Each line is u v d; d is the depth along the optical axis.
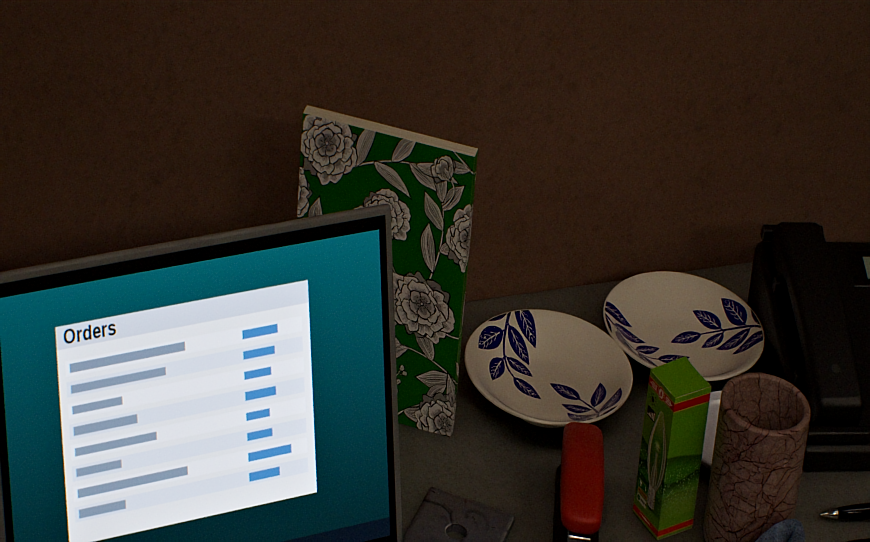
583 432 2.023
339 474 1.885
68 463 1.782
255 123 2.090
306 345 1.854
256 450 1.850
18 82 1.986
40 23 1.972
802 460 1.975
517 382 2.140
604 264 2.298
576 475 1.957
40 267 1.748
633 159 2.261
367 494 1.899
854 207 2.389
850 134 2.349
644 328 2.224
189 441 1.823
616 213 2.279
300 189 2.025
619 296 2.226
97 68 2.010
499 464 2.065
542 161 2.223
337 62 2.097
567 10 2.166
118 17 1.998
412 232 2.017
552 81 2.191
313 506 1.879
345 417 1.879
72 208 2.054
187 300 1.804
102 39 2.001
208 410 1.826
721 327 2.234
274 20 2.057
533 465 2.070
